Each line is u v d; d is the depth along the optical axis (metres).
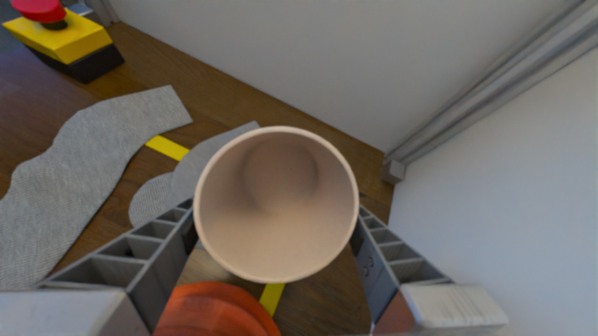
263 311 0.166
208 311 0.127
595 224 0.101
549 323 0.100
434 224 0.202
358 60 0.238
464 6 0.167
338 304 0.222
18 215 0.189
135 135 0.252
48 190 0.199
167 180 0.237
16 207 0.192
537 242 0.119
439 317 0.055
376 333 0.074
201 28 0.290
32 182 0.196
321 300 0.219
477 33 0.177
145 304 0.060
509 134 0.169
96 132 0.242
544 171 0.132
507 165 0.158
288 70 0.289
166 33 0.325
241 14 0.249
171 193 0.223
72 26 0.247
